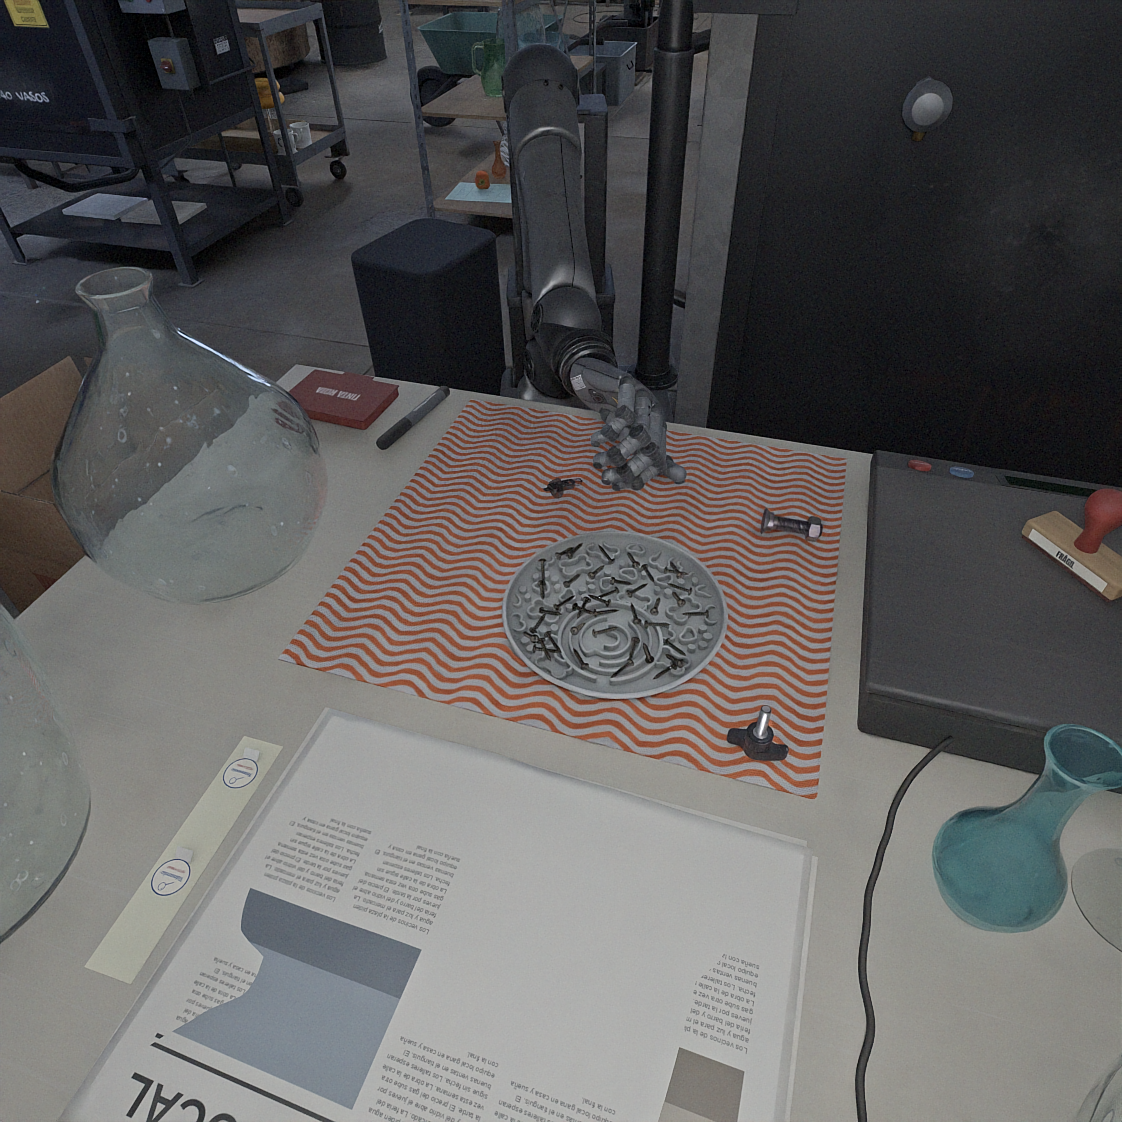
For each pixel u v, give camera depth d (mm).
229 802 581
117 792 589
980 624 604
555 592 720
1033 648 585
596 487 844
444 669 667
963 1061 449
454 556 769
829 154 1373
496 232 3804
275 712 640
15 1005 483
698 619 692
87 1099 437
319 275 3485
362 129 5183
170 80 2986
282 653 684
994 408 1580
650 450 700
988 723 554
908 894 519
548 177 889
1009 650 584
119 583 755
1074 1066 446
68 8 2694
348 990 472
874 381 1621
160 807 579
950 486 728
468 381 2233
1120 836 545
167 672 673
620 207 4010
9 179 4595
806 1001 474
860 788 577
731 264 1549
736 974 476
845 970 486
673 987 471
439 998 468
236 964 487
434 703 642
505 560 763
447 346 2094
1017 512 699
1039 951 491
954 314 1484
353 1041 452
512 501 830
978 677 567
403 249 2060
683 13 958
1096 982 477
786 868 523
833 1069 448
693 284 1607
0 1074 456
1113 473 1592
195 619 718
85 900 530
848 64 1279
